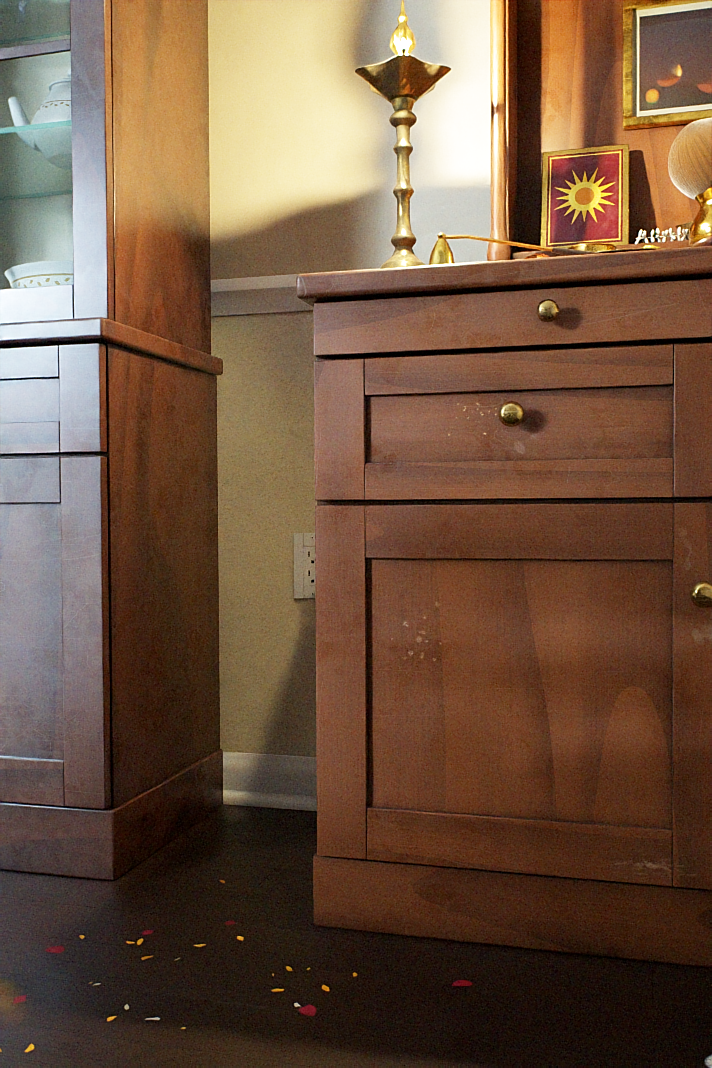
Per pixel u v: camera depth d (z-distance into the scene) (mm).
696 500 1176
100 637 1451
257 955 1221
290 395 1826
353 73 1780
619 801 1197
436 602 1248
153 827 1580
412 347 1240
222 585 1870
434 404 1242
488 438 1226
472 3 1722
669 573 1175
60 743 1482
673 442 1164
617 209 1569
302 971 1178
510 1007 1090
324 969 1183
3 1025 1058
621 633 1191
